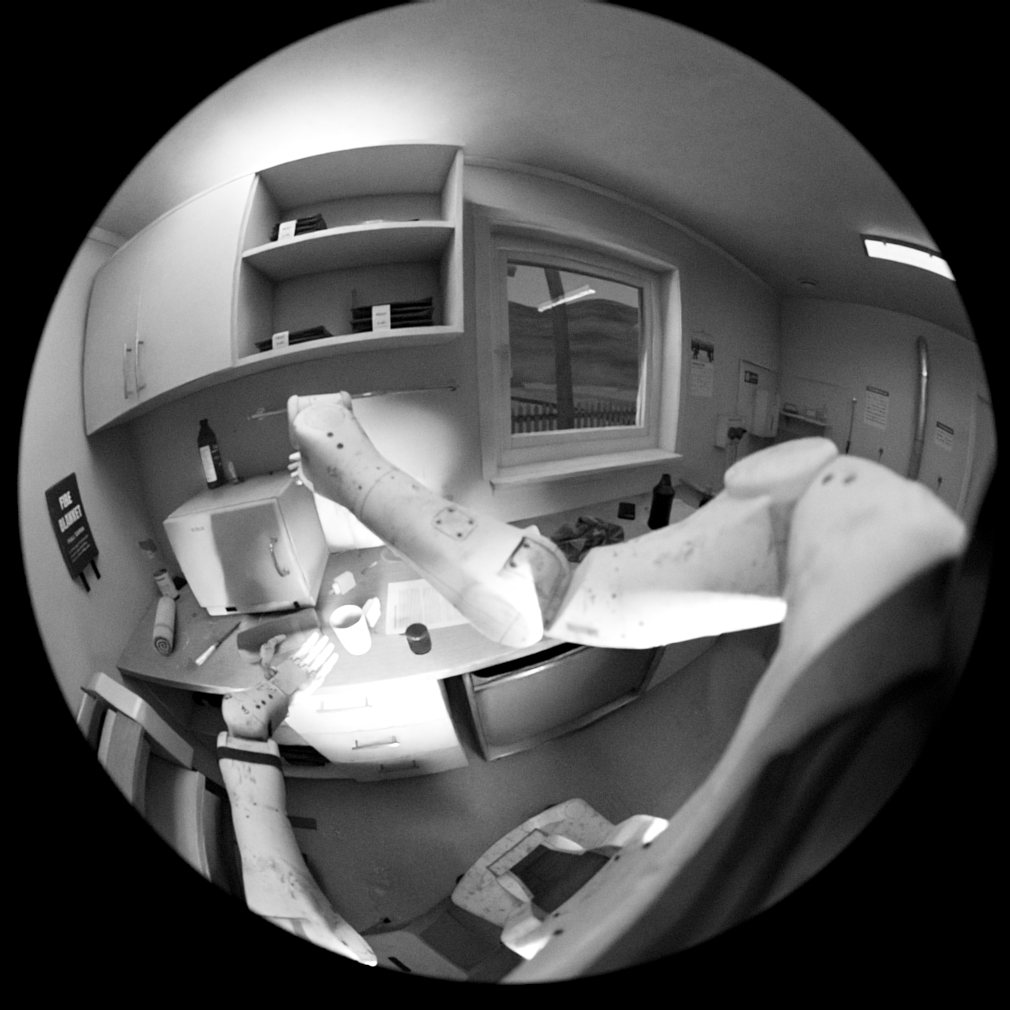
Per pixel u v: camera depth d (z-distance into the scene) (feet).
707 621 0.540
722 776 0.183
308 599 2.316
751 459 0.590
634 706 3.934
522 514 4.144
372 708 1.853
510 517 4.092
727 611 0.508
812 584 0.201
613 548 0.793
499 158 2.219
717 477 5.703
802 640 0.167
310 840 1.363
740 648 4.503
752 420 5.668
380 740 2.213
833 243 1.547
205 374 1.474
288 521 2.143
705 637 4.102
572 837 1.480
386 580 2.902
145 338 0.997
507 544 0.943
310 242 1.559
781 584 0.440
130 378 1.018
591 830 1.526
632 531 3.715
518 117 1.428
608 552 0.781
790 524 0.407
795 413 5.478
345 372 2.775
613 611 0.672
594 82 0.767
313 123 0.846
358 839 1.681
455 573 0.873
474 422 3.485
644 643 0.656
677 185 2.246
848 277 2.074
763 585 0.452
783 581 0.435
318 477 1.033
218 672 1.404
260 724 0.770
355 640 1.906
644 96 0.799
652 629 0.616
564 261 3.529
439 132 1.597
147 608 1.634
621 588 0.671
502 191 2.526
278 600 2.138
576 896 0.245
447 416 3.349
